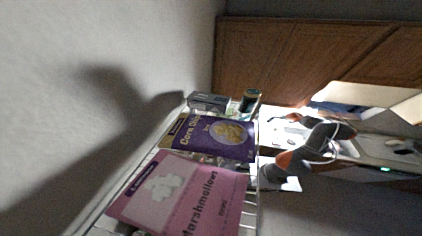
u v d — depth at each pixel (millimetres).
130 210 215
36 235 189
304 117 931
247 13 845
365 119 1393
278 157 913
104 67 215
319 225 1470
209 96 534
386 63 702
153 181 246
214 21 710
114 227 363
